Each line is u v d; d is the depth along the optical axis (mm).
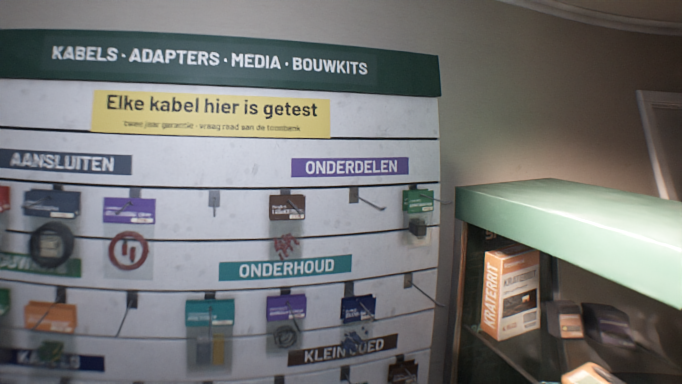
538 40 758
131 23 594
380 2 682
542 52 754
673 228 337
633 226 334
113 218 473
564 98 747
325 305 539
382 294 557
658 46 853
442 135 660
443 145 657
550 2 756
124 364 473
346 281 555
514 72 723
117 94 538
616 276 321
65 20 576
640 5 723
